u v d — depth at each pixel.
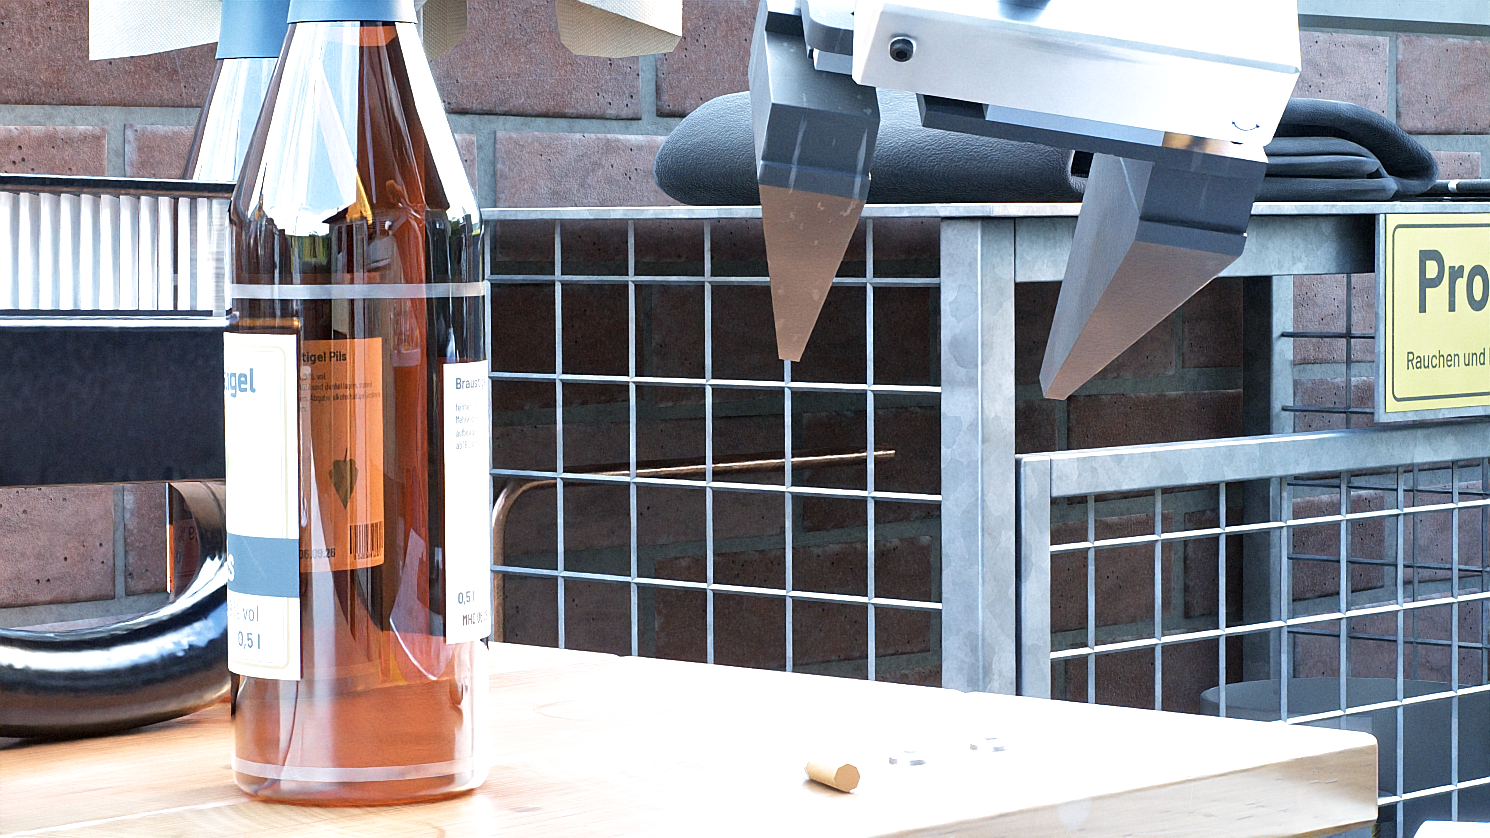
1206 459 1.821
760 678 1.227
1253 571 2.550
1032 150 1.850
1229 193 0.847
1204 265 0.858
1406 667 2.714
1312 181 2.020
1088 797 0.989
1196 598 2.528
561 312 2.094
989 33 0.771
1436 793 1.992
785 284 0.885
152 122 1.888
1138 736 1.084
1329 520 1.912
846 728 1.105
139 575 1.887
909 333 2.308
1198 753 1.049
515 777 1.012
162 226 1.107
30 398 1.065
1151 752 1.051
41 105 1.839
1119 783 1.001
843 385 1.772
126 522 1.883
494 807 0.960
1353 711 1.933
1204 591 2.534
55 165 1.844
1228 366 2.551
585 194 2.103
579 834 0.917
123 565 1.884
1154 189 0.846
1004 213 1.684
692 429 2.172
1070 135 0.835
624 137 2.126
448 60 2.026
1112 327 0.891
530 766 1.032
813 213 0.851
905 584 2.312
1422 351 1.929
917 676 2.324
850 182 0.841
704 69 2.169
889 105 1.952
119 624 1.114
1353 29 2.645
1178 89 0.782
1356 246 1.910
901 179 1.896
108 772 1.027
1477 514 2.778
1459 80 2.740
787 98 0.837
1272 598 2.541
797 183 0.840
